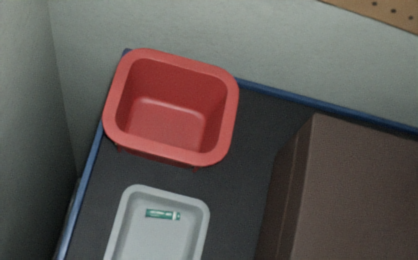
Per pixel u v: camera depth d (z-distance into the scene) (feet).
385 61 1.847
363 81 2.018
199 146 2.018
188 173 1.970
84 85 2.789
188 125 2.069
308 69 2.062
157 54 1.897
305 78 2.129
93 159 1.931
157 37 2.162
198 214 1.842
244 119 2.114
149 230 1.828
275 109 2.152
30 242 3.046
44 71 2.413
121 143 1.701
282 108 2.158
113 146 2.001
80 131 3.481
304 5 1.714
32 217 2.945
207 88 1.953
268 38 1.951
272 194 1.834
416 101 2.025
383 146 1.575
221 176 1.974
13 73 1.923
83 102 3.006
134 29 2.154
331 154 1.546
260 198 1.937
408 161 1.551
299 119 2.137
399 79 1.922
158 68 1.925
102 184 1.914
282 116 2.137
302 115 2.148
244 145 2.052
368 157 1.549
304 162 1.555
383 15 1.519
